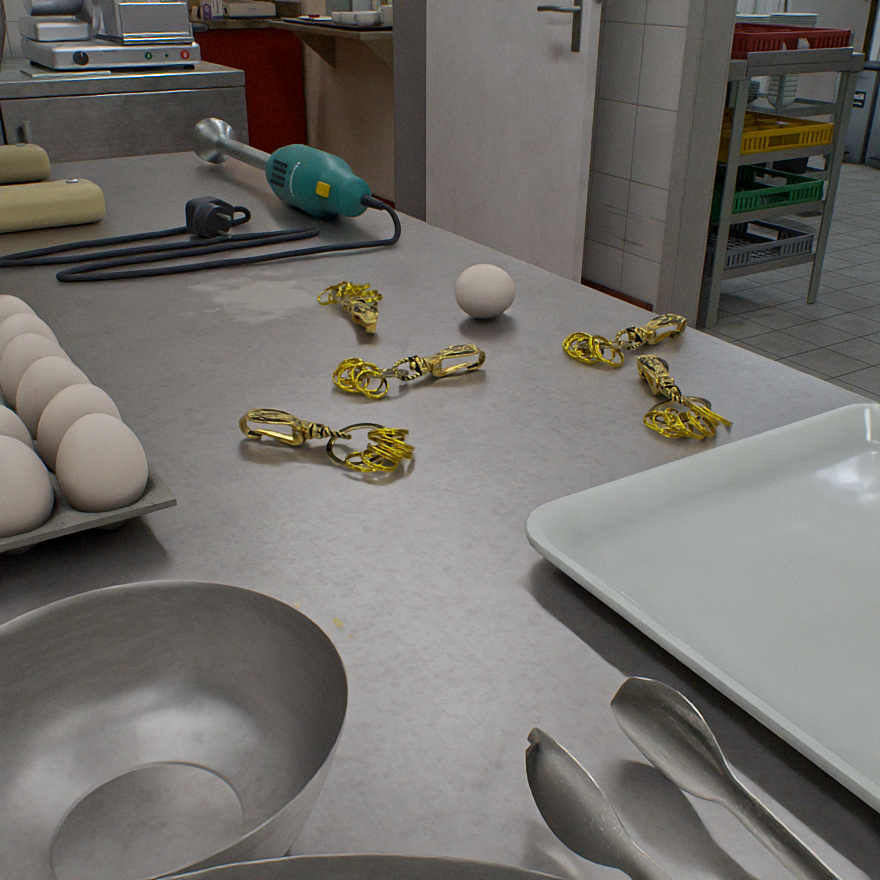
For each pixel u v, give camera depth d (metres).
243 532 0.519
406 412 0.659
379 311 0.849
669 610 0.453
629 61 3.268
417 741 0.381
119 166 1.434
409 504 0.547
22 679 0.352
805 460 0.588
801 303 3.786
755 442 0.579
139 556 0.497
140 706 0.373
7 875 0.308
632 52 3.248
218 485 0.565
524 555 0.501
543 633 0.443
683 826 0.344
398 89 4.037
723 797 0.336
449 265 0.981
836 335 3.461
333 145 5.246
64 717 0.361
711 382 0.712
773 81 5.122
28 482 0.475
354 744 0.379
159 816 0.341
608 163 3.467
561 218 3.262
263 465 0.588
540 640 0.438
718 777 0.336
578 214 3.196
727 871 0.327
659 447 0.615
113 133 2.590
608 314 0.848
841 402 0.681
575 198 3.179
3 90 2.415
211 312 0.843
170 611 0.374
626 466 0.591
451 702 0.401
